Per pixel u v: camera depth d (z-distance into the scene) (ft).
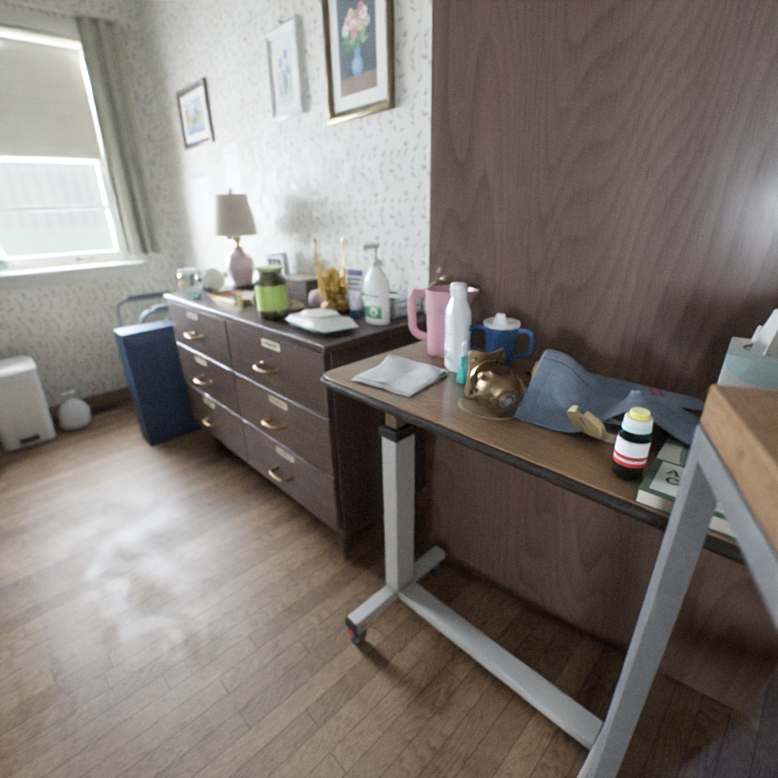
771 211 2.209
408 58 3.911
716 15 2.092
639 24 2.289
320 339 3.720
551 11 2.514
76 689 3.470
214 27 5.993
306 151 5.321
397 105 4.151
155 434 7.269
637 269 2.682
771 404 0.939
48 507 5.748
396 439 3.305
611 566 3.448
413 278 4.650
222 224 5.871
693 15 2.145
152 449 7.178
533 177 2.885
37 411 7.288
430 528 4.632
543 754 2.997
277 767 2.959
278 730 3.185
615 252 2.728
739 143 2.201
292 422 4.363
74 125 7.429
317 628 3.999
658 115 2.371
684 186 2.403
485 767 2.936
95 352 8.604
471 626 3.605
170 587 4.469
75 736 3.138
